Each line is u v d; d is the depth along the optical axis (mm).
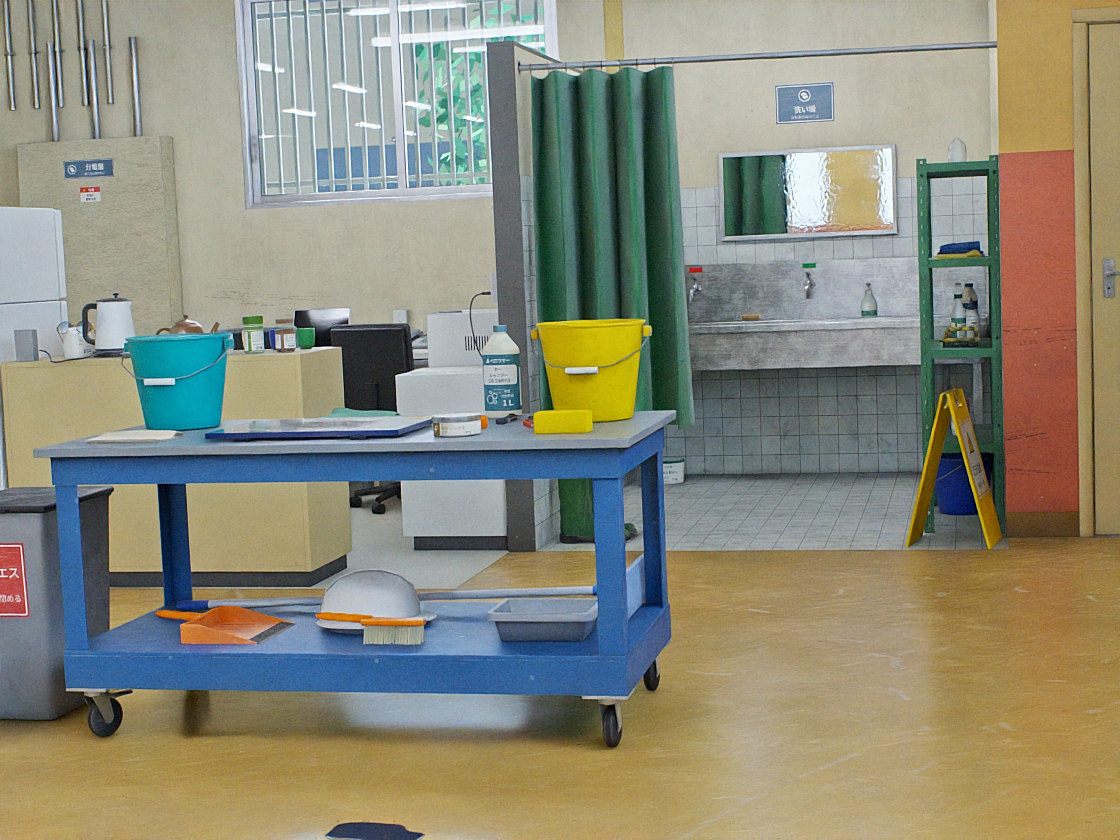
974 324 7536
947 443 7206
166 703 4893
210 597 6461
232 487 6598
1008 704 4519
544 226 7208
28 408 6748
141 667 4455
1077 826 3563
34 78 10002
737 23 9160
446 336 7563
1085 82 6820
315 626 4677
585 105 7067
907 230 9074
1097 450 6956
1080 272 6890
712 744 4264
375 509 8418
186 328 6794
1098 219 6871
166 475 4389
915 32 8972
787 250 9216
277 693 4956
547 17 9394
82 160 9840
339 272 9760
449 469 4228
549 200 7180
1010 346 6980
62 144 9858
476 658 4260
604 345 4470
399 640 4412
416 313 9687
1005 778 3900
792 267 9211
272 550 6588
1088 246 6877
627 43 9294
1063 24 6822
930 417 7180
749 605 5913
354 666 4330
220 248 9898
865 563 6605
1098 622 5434
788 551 6936
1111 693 4586
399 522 8135
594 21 9320
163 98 9885
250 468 4339
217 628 4687
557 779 4030
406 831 3696
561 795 3909
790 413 9295
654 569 4790
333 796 3970
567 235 7035
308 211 9765
